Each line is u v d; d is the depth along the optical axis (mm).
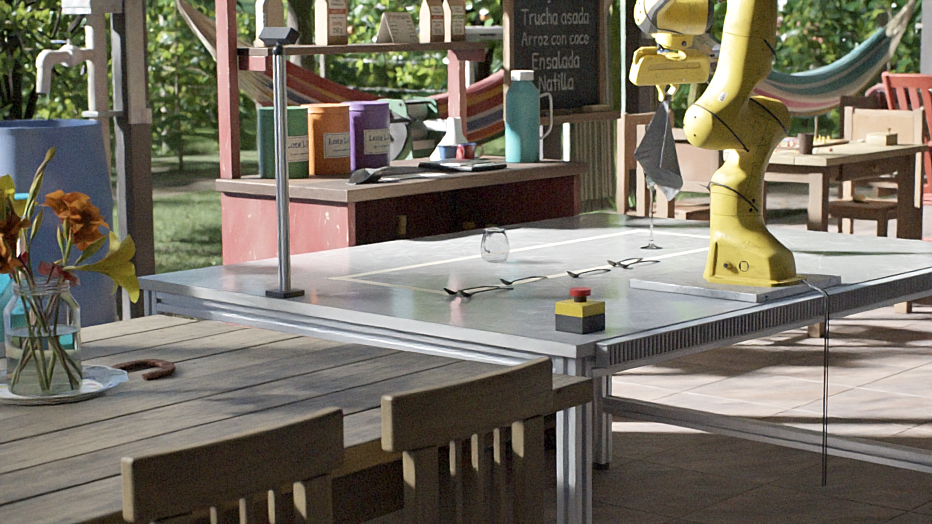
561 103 5897
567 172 5387
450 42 5470
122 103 7256
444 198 5739
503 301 3720
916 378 6629
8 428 2587
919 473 5286
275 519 2264
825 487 5144
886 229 8161
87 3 7053
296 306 3743
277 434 2240
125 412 2683
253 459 2211
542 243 4631
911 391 6407
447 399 2476
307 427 2284
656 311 3579
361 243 5468
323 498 2322
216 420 2626
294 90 7918
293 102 7900
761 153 3822
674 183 4445
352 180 4855
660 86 4358
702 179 7291
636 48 9835
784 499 5023
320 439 2308
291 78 7905
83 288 6719
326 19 5147
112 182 14562
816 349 7207
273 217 4911
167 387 2858
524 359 3350
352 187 4745
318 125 5104
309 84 8045
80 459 2403
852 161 7444
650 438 5750
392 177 4997
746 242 3801
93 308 6765
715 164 7204
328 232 4778
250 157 16969
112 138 15057
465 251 4493
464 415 2503
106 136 7226
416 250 4521
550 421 5477
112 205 6864
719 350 7207
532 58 5763
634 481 5230
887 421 5950
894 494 5062
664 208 7876
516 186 5598
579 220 5123
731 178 3813
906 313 8012
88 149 6716
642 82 4322
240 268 4236
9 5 10517
